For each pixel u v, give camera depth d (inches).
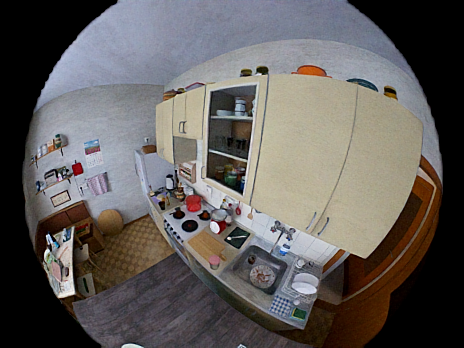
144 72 36.69
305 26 10.31
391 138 7.01
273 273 33.97
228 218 46.51
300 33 13.47
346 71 13.25
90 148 39.05
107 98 37.06
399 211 7.08
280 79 15.57
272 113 18.81
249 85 19.35
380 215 10.10
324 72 13.29
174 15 9.24
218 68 34.68
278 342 11.21
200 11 9.70
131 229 70.19
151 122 67.58
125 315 10.81
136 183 72.73
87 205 42.96
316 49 14.98
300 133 16.97
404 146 5.34
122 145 56.73
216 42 23.61
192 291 24.44
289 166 19.86
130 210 72.73
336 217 16.02
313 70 13.54
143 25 8.76
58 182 20.50
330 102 12.22
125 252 52.19
